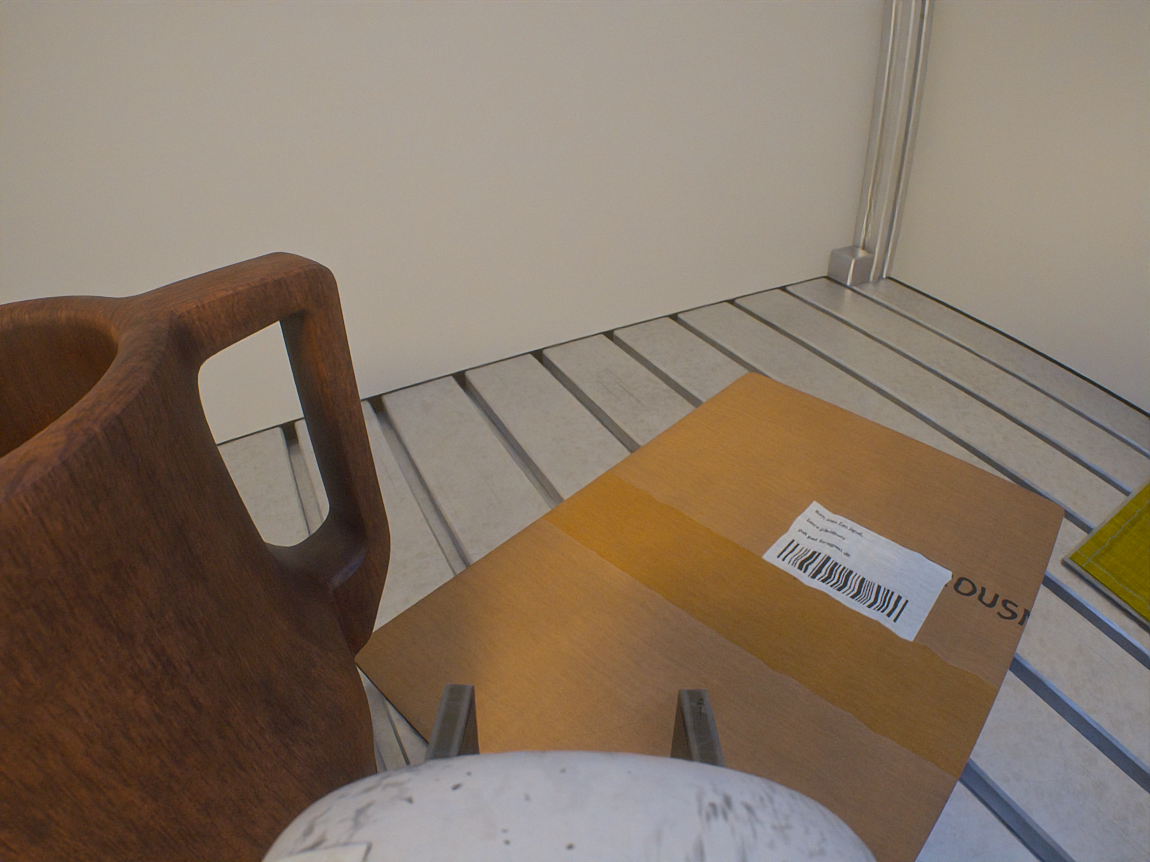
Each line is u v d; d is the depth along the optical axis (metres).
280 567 0.157
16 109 0.226
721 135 0.435
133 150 0.264
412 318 0.394
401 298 0.384
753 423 0.372
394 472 0.346
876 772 0.201
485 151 0.361
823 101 0.461
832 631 0.252
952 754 0.203
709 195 0.457
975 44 0.410
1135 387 0.389
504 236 0.397
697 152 0.433
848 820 0.187
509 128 0.361
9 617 0.070
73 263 0.273
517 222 0.396
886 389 0.411
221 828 0.106
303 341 0.150
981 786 0.200
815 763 0.206
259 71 0.277
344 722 0.146
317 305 0.143
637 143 0.407
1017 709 0.218
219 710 0.108
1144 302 0.366
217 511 0.117
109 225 0.275
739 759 0.209
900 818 0.186
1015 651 0.236
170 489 0.101
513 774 0.058
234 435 0.371
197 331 0.121
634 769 0.060
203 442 0.117
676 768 0.061
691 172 0.439
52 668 0.076
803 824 0.057
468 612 0.264
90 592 0.082
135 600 0.090
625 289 0.465
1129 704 0.212
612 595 0.271
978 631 0.246
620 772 0.059
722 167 0.450
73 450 0.078
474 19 0.316
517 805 0.053
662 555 0.289
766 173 0.472
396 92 0.318
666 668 0.241
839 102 0.470
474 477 0.342
